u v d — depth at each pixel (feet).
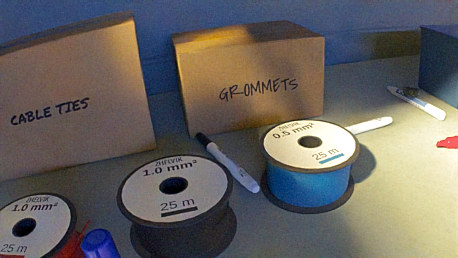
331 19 2.238
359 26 2.315
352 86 1.910
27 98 1.213
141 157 1.428
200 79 1.408
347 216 0.996
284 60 1.442
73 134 1.338
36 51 1.146
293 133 1.153
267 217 1.041
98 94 1.297
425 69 1.717
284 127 1.197
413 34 2.467
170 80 2.159
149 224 0.822
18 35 1.757
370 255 0.842
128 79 1.306
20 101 1.208
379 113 1.580
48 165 1.363
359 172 1.185
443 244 0.810
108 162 1.414
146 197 0.918
